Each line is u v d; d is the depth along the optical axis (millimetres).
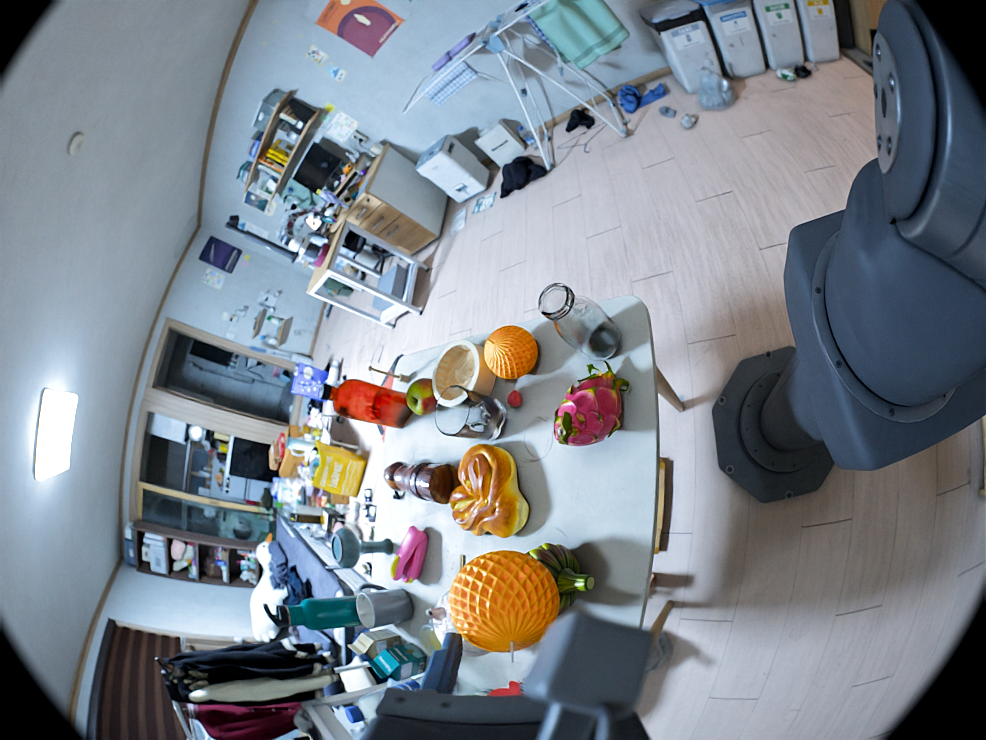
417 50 1368
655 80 1338
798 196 709
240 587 2320
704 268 970
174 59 571
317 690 724
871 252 73
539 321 520
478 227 2074
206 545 2338
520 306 1571
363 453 2213
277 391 4887
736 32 660
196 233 2831
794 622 373
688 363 937
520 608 158
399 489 576
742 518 651
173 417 2443
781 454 551
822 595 350
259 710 560
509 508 403
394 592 504
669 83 1257
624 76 1394
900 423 80
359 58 1380
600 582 312
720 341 873
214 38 743
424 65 1479
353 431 2430
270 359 3553
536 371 493
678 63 987
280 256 3659
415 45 1331
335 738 508
